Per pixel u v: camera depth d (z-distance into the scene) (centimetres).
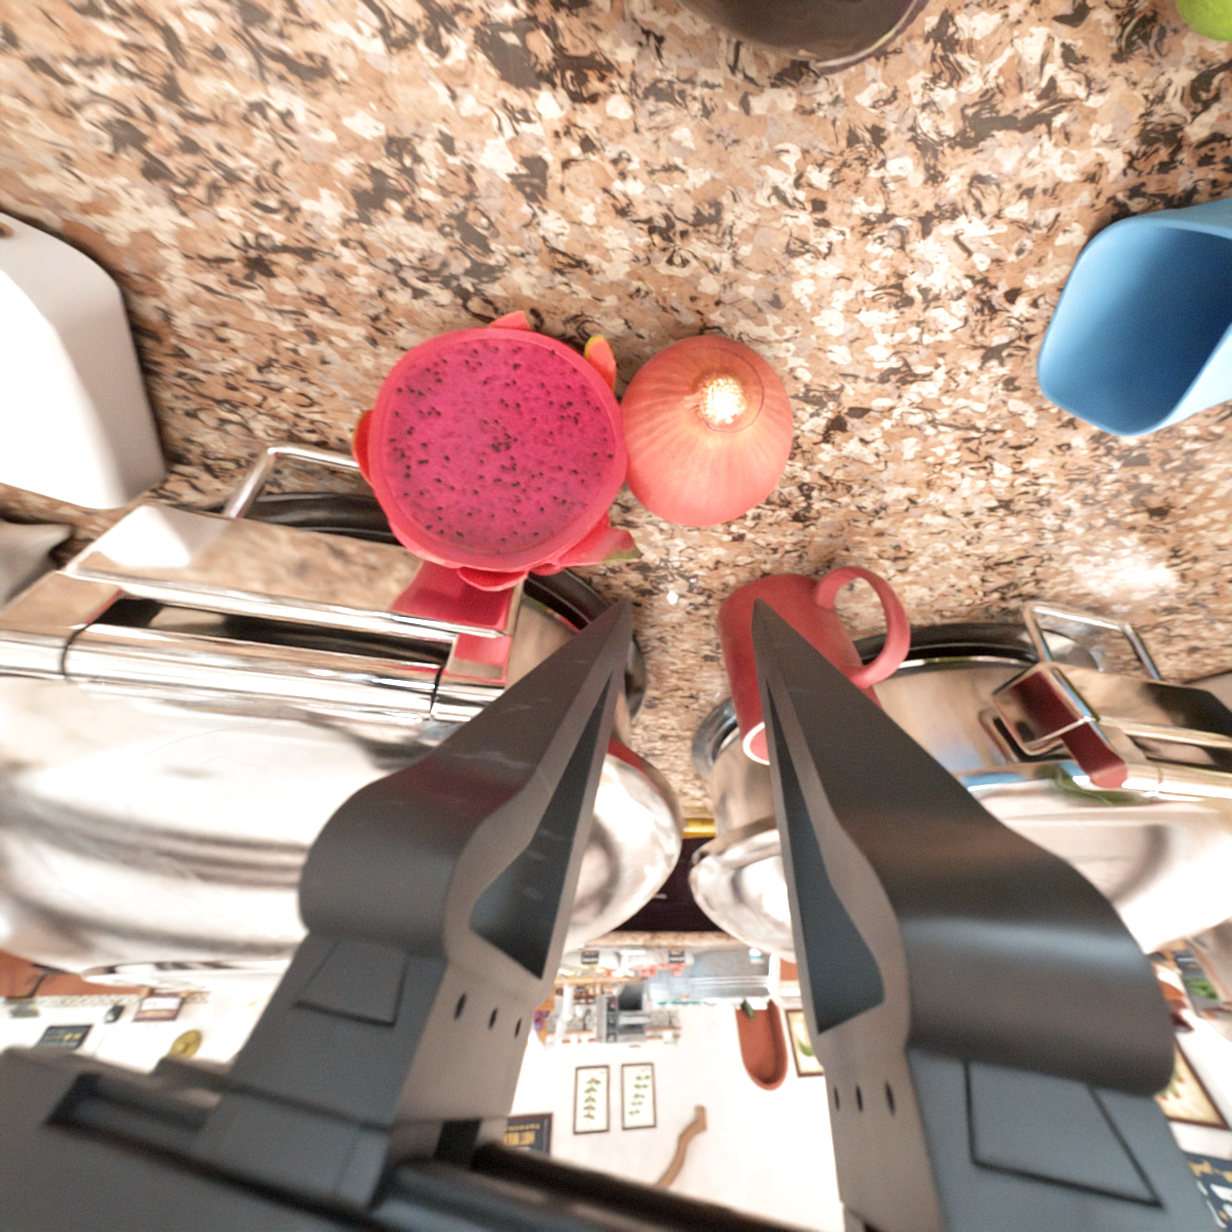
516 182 14.9
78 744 13.2
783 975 764.4
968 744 28.6
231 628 15.9
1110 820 22.8
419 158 14.4
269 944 16.9
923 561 28.3
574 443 15.9
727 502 16.1
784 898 29.6
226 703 13.9
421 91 13.3
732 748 40.6
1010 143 14.4
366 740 14.8
